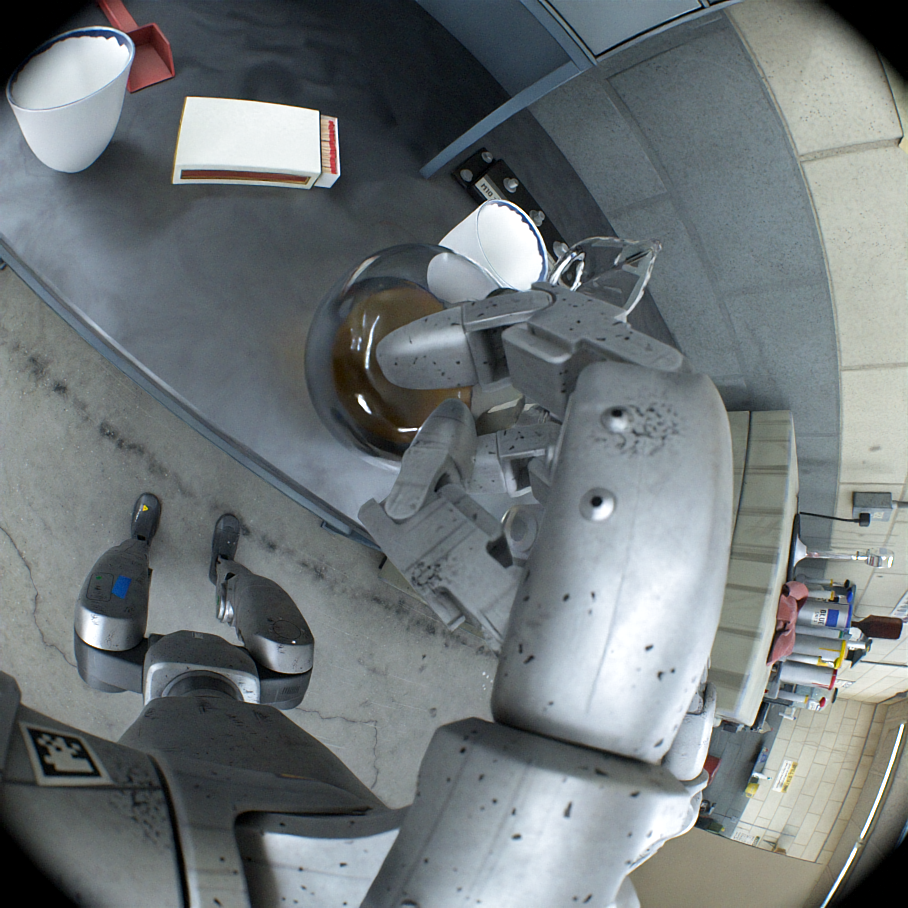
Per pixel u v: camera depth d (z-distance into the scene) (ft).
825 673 2.573
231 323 0.779
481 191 1.185
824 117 0.753
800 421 2.201
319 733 3.738
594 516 0.206
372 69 0.942
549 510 0.234
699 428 0.214
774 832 7.447
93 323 0.581
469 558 0.308
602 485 0.216
